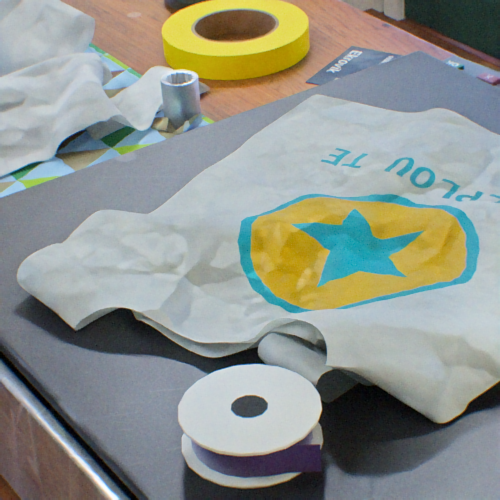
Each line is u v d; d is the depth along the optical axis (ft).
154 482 2.184
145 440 2.271
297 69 4.286
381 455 2.205
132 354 2.472
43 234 2.837
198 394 2.249
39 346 2.509
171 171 3.027
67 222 2.871
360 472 2.174
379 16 12.313
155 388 2.385
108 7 4.797
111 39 4.565
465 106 3.202
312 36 4.488
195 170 3.024
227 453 2.128
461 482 2.141
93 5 4.821
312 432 2.251
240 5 4.531
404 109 3.208
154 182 2.991
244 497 2.142
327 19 4.596
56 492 2.436
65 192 2.977
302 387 2.248
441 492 2.125
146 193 2.953
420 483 2.145
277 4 4.520
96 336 2.525
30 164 3.864
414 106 3.218
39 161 3.876
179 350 2.473
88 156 3.883
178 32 4.377
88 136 3.985
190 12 4.508
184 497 2.151
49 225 2.866
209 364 2.433
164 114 3.992
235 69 4.231
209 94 4.176
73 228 2.850
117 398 2.368
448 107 3.203
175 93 3.922
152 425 2.302
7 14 4.464
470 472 2.159
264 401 2.223
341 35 4.481
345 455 2.210
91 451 2.659
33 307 2.616
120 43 4.533
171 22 4.448
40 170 3.832
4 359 3.005
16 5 4.439
